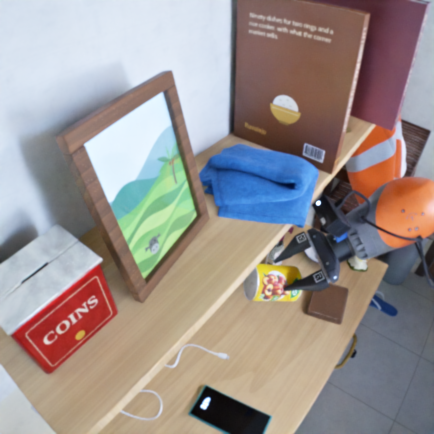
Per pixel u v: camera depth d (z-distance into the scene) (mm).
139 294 360
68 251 306
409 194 585
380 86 611
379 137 926
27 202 357
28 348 269
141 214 355
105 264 411
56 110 338
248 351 787
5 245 355
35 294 271
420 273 1987
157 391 717
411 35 519
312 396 703
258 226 456
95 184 285
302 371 747
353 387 1535
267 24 455
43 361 291
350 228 598
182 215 419
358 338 1726
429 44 1296
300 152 551
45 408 284
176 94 356
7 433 473
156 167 362
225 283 391
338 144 498
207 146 593
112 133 301
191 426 662
